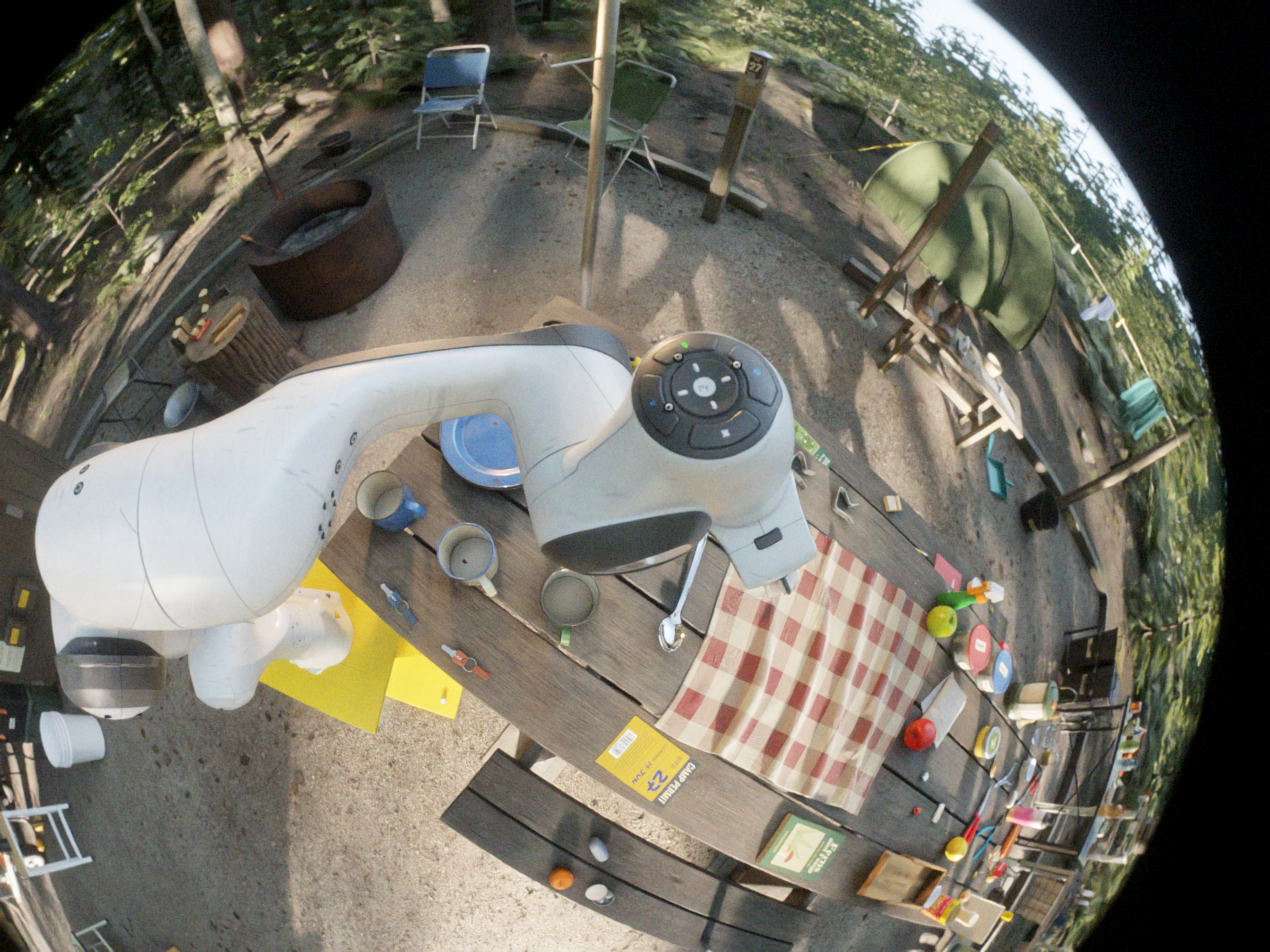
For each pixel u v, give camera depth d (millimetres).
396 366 222
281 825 1161
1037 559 1435
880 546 703
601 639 663
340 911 1061
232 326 1208
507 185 2093
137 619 137
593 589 651
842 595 676
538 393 254
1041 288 1305
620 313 1763
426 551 701
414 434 1591
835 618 665
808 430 1118
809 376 1694
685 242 1937
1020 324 1697
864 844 531
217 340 1185
